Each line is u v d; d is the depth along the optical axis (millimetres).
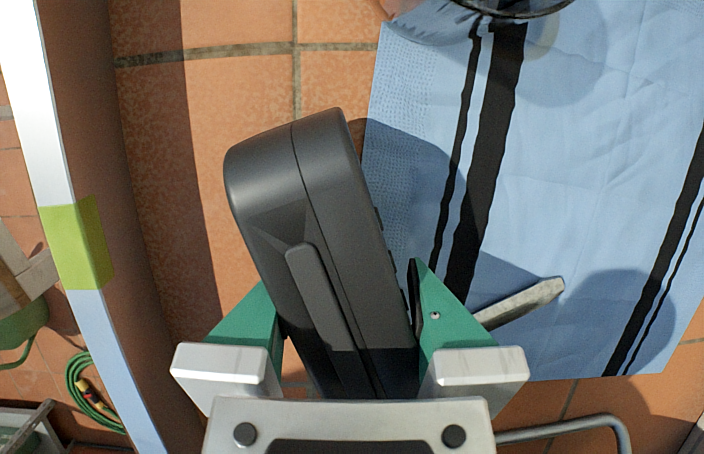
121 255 168
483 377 99
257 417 86
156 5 150
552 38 165
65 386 1332
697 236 212
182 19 154
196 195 186
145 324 186
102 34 145
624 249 211
